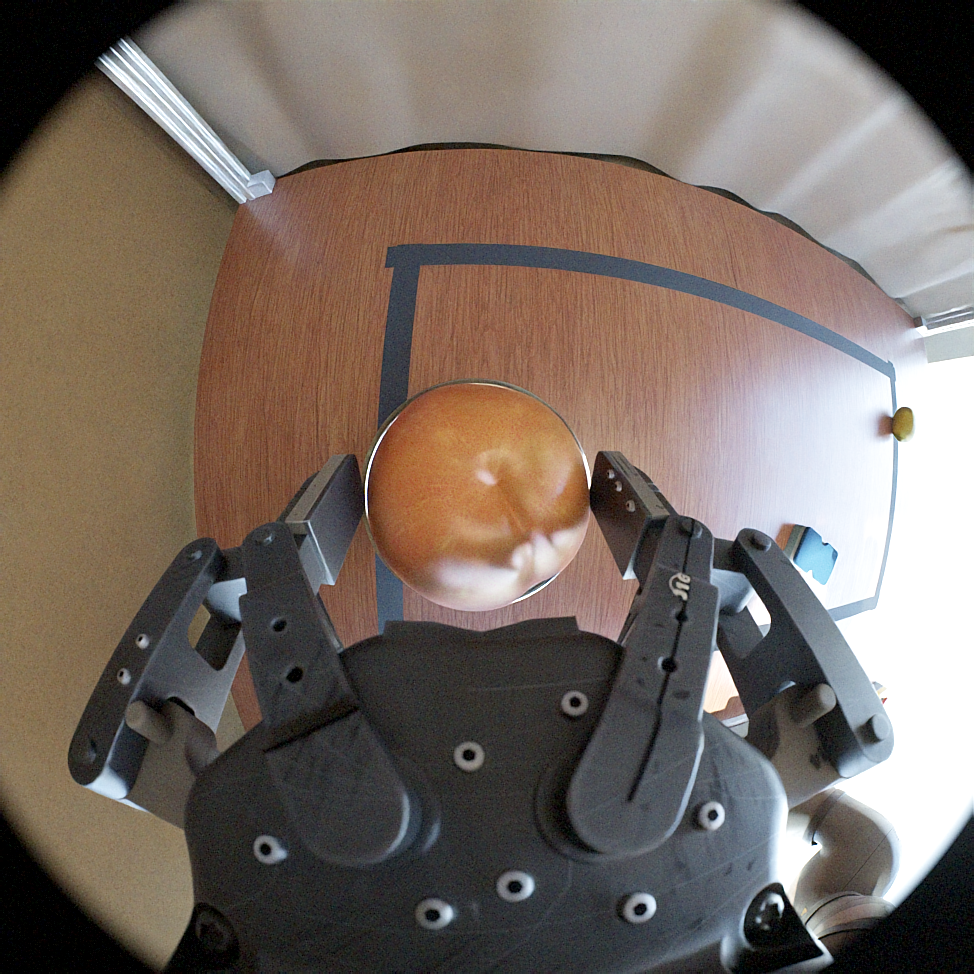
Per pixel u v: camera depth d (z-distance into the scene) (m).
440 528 0.085
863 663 0.469
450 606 0.102
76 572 0.223
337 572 0.084
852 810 0.156
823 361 0.402
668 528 0.066
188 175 0.267
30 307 0.107
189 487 0.469
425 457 0.087
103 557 0.274
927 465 0.416
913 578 0.448
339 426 0.421
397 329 0.408
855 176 0.170
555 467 0.091
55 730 0.117
